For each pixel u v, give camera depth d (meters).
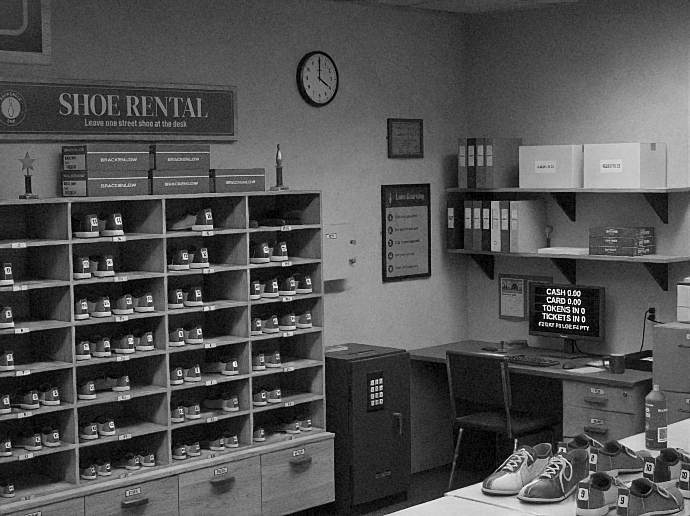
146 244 5.816
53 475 5.572
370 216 7.202
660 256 6.736
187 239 6.248
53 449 5.354
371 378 6.562
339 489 6.594
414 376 7.459
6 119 5.466
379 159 7.235
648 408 3.876
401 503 6.827
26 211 5.588
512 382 7.594
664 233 6.862
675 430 4.155
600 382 6.390
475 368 6.664
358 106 7.093
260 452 6.125
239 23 6.441
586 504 3.135
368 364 6.559
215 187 6.010
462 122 7.758
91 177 5.508
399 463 6.767
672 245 6.833
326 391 6.615
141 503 5.593
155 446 5.868
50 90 5.617
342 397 6.533
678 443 3.964
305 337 6.571
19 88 5.505
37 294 5.568
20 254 5.580
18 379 5.599
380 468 6.660
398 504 6.808
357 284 7.148
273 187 6.379
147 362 5.870
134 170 5.677
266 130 6.604
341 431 6.555
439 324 7.682
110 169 5.582
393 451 6.728
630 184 6.686
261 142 6.582
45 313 5.532
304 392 6.595
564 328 7.125
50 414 5.557
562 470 3.352
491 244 7.330
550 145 7.038
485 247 7.363
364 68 7.115
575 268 7.278
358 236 7.137
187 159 5.888
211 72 6.323
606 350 7.173
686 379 6.151
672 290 6.850
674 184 6.800
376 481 6.642
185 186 5.885
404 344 7.459
